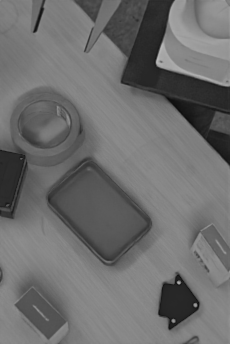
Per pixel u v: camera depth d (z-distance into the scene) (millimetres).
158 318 1079
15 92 1206
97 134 1185
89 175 1154
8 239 1112
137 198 1147
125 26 2148
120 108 1204
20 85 1211
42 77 1218
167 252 1117
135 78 1188
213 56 1124
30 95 1205
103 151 1174
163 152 1179
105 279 1097
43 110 1183
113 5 879
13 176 1090
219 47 1130
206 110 1321
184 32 1136
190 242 1125
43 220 1126
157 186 1156
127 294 1090
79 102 1205
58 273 1097
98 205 1137
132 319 1076
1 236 1113
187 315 1070
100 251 1109
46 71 1223
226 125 2044
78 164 1164
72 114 1146
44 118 1191
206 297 1094
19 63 1226
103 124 1192
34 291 990
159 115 1203
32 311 980
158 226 1132
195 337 1064
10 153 1103
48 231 1120
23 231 1118
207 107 1181
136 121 1197
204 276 1106
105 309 1080
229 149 2004
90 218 1128
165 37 1196
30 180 1150
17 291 1083
